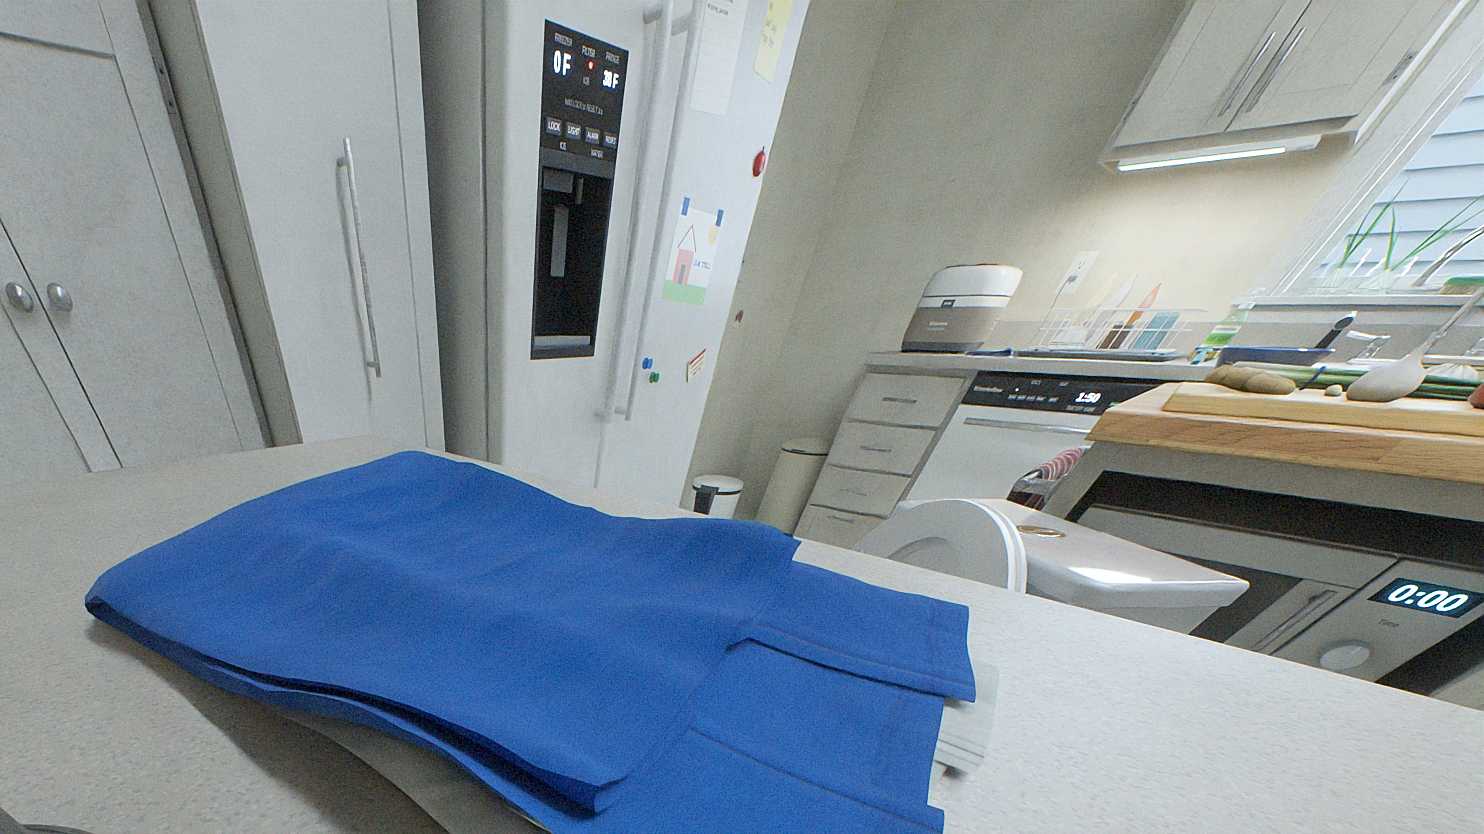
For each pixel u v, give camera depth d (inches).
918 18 72.66
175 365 36.69
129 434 37.08
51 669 7.34
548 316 44.79
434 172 36.81
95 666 7.39
